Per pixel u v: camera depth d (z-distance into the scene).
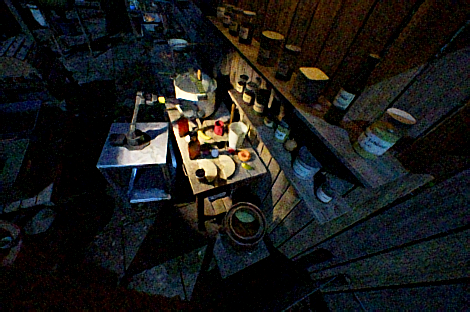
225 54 1.687
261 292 1.568
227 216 1.281
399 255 0.688
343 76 0.727
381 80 0.612
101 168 1.318
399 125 0.485
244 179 1.330
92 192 1.913
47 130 1.766
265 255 1.516
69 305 0.095
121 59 3.788
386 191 0.678
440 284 0.594
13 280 0.069
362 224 0.799
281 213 1.420
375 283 0.808
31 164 1.441
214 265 1.642
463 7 0.428
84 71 3.328
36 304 0.076
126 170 2.139
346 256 0.923
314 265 1.184
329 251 1.027
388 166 0.583
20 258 1.077
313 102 0.777
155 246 1.675
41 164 1.566
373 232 0.761
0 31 3.854
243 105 1.217
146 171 1.877
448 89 0.479
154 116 2.805
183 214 1.898
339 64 0.731
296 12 0.862
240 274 1.625
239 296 1.525
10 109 1.727
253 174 1.359
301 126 1.003
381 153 0.558
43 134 1.678
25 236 1.150
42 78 1.955
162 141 1.512
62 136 1.816
